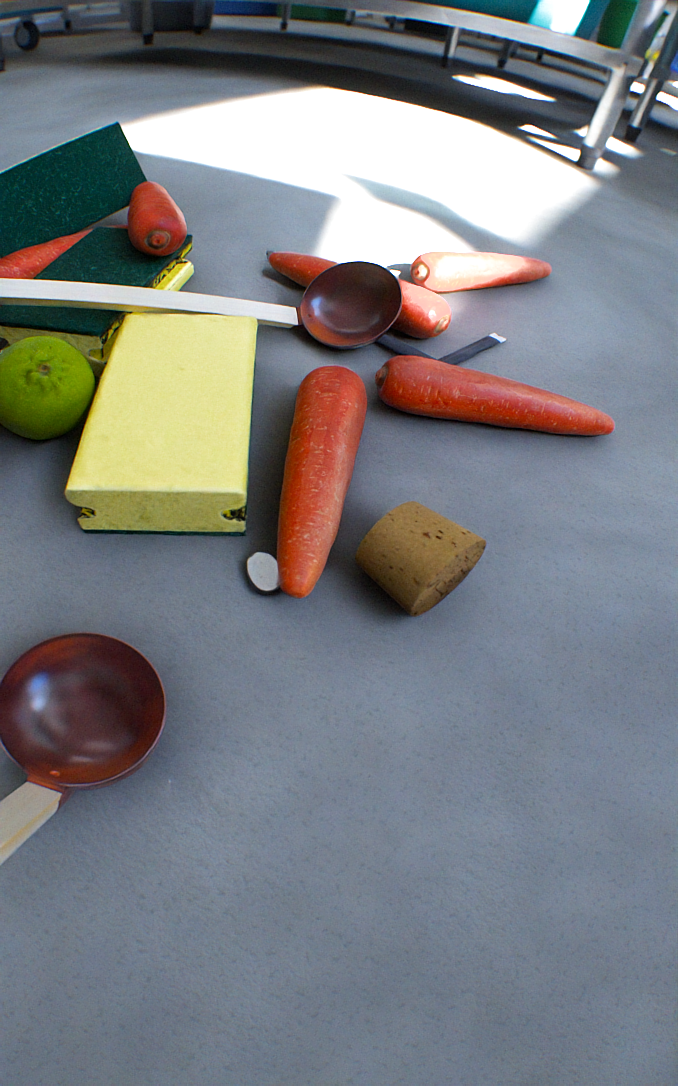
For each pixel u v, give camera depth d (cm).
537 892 19.8
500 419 33.1
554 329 43.3
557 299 46.7
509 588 28.3
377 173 61.1
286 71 108.3
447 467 32.5
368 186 57.7
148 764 21.3
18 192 34.2
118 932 17.2
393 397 32.1
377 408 34.6
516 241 53.4
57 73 102.6
